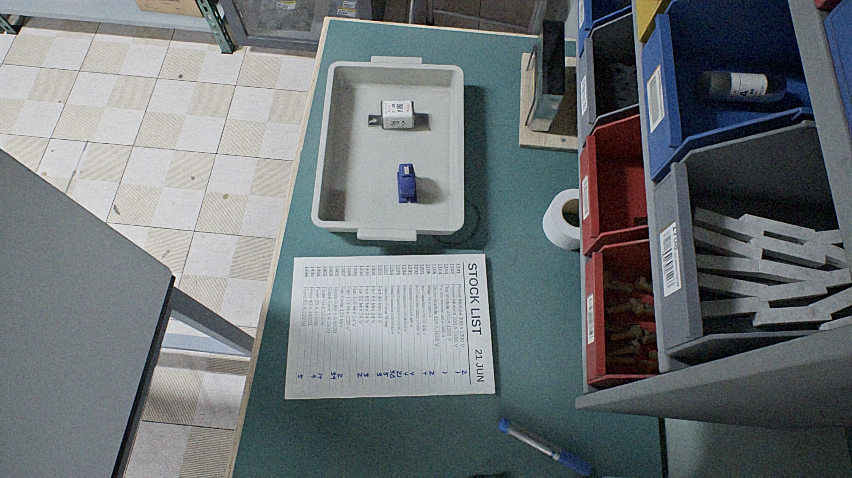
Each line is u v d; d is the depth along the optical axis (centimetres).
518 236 82.3
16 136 184.6
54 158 181.6
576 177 86.5
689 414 45.5
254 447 69.8
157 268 77.8
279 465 69.0
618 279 52.1
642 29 42.3
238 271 167.5
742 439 55.9
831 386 25.6
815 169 32.6
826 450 44.5
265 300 77.7
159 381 154.2
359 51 95.5
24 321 53.1
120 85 193.8
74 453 63.1
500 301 78.2
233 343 117.9
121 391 71.7
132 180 179.0
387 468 69.2
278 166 182.4
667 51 36.9
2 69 195.4
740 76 38.8
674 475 69.6
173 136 186.0
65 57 198.1
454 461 69.7
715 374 27.6
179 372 155.3
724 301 33.3
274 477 68.5
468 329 75.3
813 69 22.4
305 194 84.2
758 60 41.6
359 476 68.7
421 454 69.9
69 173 179.5
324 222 77.0
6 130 185.4
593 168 52.1
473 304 76.7
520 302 78.2
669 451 71.6
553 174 86.6
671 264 33.4
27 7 190.2
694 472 64.8
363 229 76.7
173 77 195.7
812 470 45.8
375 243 81.3
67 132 185.7
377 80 91.0
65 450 61.4
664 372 33.6
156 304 78.6
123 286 69.6
